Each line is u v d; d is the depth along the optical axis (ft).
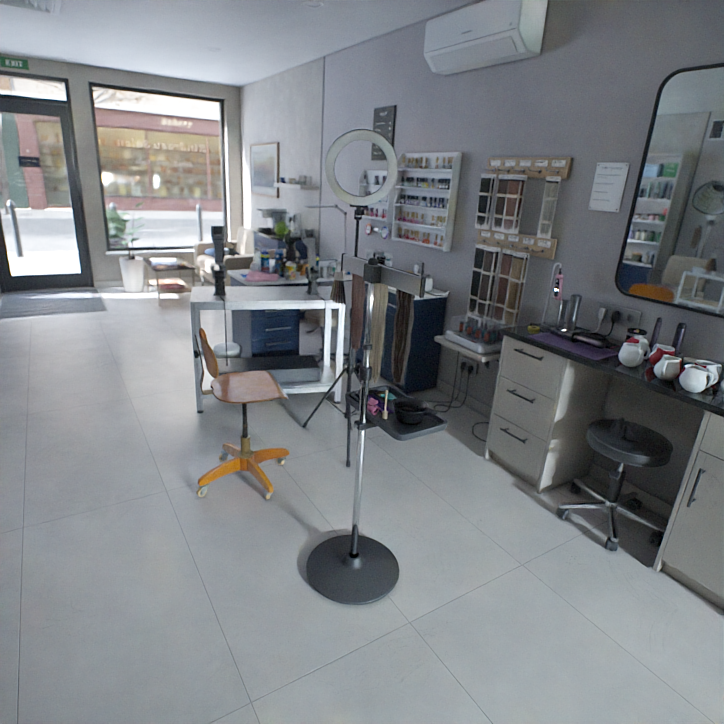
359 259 5.469
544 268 9.314
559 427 7.996
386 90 12.647
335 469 8.790
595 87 7.986
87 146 19.045
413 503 7.979
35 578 6.088
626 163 7.719
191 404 10.910
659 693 5.109
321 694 4.923
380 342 5.419
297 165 17.552
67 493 7.710
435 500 8.087
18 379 11.637
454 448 9.725
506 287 9.978
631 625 5.917
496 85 9.671
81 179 19.293
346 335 16.112
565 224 8.806
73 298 18.876
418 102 11.674
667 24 6.958
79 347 13.909
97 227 20.120
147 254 21.231
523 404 8.362
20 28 13.597
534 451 8.295
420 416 5.640
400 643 5.526
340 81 14.427
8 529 6.872
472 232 10.769
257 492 8.024
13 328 15.166
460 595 6.228
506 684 5.127
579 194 8.494
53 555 6.467
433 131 11.376
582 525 7.674
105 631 5.450
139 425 9.888
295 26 12.193
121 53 16.064
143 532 6.985
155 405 10.764
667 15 6.941
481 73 9.946
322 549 6.749
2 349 13.427
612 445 6.952
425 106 11.488
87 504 7.489
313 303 10.355
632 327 8.020
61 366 12.532
